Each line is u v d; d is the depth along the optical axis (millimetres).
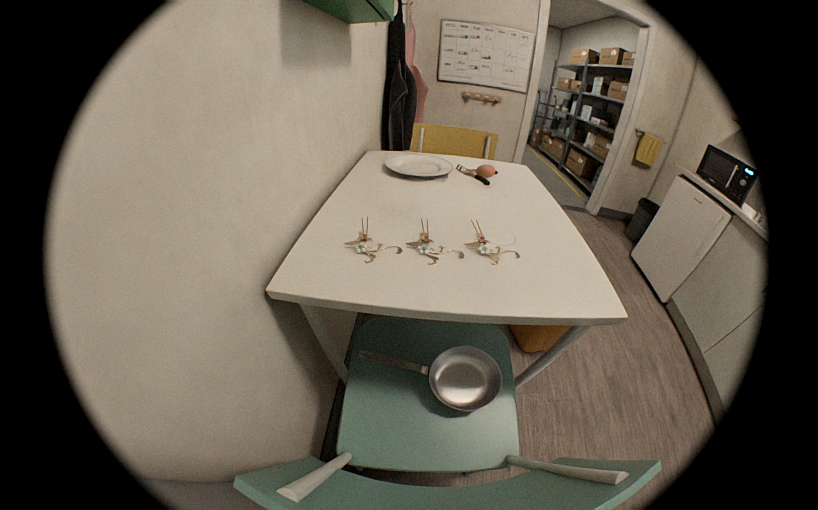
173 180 167
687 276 964
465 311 333
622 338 1029
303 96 372
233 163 251
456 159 825
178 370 176
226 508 112
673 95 1068
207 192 218
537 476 215
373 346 579
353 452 379
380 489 211
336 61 457
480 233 478
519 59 1294
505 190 645
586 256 436
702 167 874
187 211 193
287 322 439
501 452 376
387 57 937
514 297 353
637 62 1052
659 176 1616
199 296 220
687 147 1188
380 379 513
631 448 567
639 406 712
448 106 1653
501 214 540
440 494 210
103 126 79
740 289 551
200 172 201
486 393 478
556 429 721
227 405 246
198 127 180
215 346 242
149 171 137
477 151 1081
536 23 1066
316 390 590
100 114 72
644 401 724
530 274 392
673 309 1090
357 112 697
